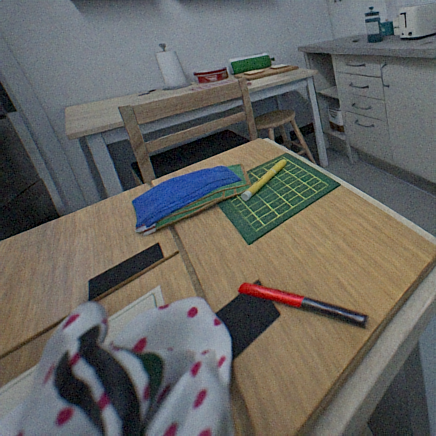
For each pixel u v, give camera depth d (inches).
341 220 20.00
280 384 12.69
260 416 12.04
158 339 12.90
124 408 10.20
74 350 11.08
